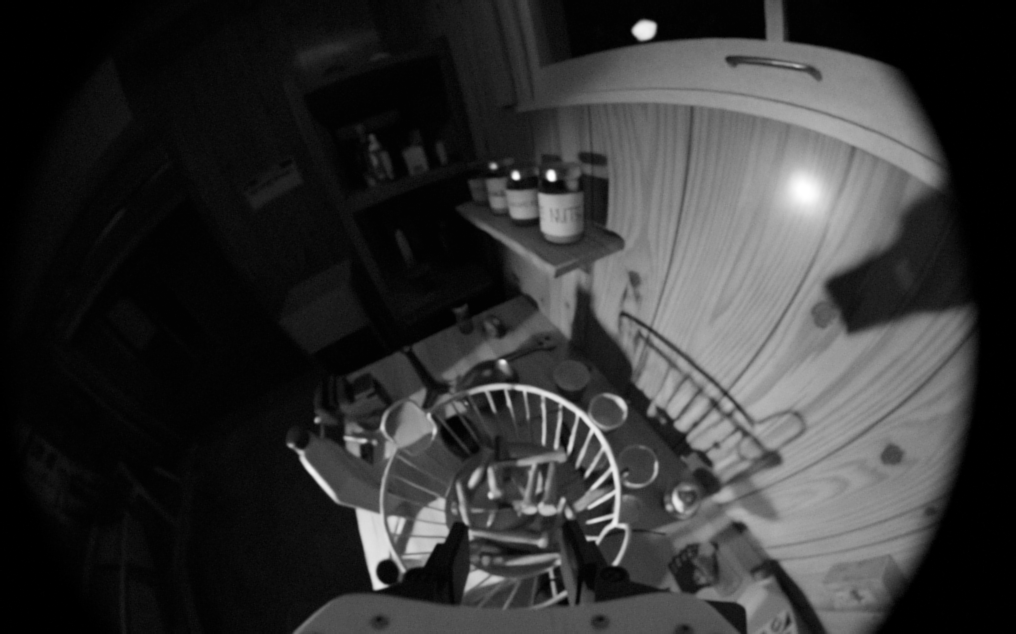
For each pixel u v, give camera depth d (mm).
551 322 795
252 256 1338
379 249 1773
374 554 407
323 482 338
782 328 179
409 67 507
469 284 1070
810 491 148
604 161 324
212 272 2676
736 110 125
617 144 284
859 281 83
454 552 83
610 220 381
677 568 282
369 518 468
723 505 322
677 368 373
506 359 717
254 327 3300
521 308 867
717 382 297
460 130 636
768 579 167
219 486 1390
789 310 165
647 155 254
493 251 951
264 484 1407
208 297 2816
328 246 1583
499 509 430
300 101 406
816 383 146
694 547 296
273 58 683
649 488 408
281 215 1301
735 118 131
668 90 173
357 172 1381
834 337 119
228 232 1142
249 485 1402
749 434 253
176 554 603
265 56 649
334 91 477
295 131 1040
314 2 549
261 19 472
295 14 554
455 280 1116
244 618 638
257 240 1302
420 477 528
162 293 4137
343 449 460
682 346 347
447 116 729
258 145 971
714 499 345
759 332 211
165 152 597
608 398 507
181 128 611
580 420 554
